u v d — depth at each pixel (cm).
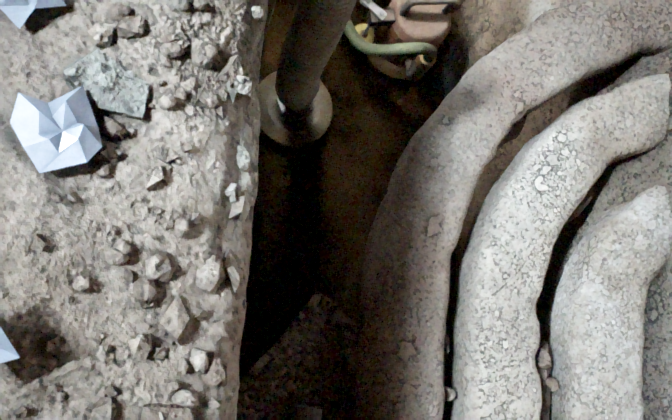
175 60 42.2
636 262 98.9
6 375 35.6
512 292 94.3
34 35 39.3
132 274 39.2
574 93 118.4
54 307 36.6
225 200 44.5
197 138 42.9
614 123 101.4
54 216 37.0
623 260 98.6
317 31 63.5
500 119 97.9
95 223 38.6
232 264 44.7
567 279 103.8
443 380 92.5
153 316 40.3
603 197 110.8
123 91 40.0
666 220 100.8
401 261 92.1
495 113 97.7
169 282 41.1
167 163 41.5
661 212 101.1
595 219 107.9
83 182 38.8
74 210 37.9
